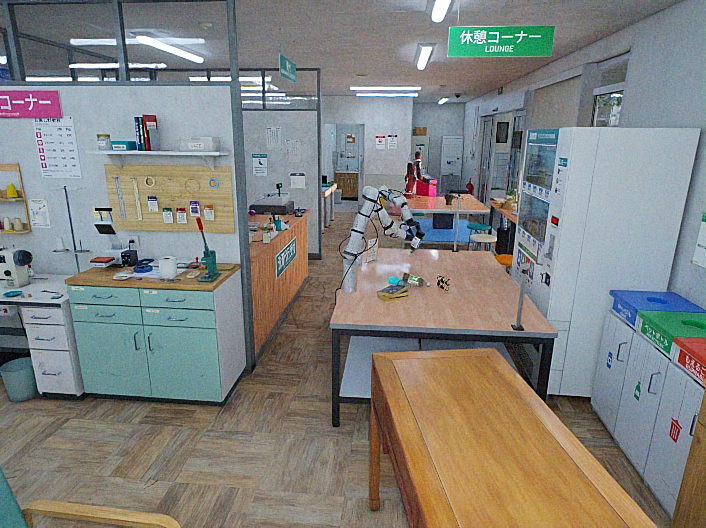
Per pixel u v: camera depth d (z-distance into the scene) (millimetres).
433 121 12219
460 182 12280
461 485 1277
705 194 2572
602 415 2874
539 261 3170
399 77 6857
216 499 2289
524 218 3701
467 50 2778
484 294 3166
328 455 2610
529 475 1317
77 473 2453
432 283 3389
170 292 2809
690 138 2600
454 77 6792
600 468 1348
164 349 2924
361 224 3034
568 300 2928
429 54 4666
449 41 2775
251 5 3073
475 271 3699
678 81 2860
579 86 4614
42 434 2765
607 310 2863
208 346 2885
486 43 2758
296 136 6207
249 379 3407
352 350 3367
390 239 8001
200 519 2169
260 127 6223
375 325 2638
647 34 3242
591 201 2748
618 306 2762
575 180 2725
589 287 2891
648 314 2444
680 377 2119
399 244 7644
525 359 3409
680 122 2825
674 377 2163
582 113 4438
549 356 2609
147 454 2603
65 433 2777
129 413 2980
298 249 5060
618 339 2708
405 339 3557
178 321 2858
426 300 3040
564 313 2954
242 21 3515
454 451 1414
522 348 3497
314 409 3044
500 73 6301
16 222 3265
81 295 2877
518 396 1716
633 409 2514
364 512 2219
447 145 12056
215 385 2959
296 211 5279
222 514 2199
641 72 3303
